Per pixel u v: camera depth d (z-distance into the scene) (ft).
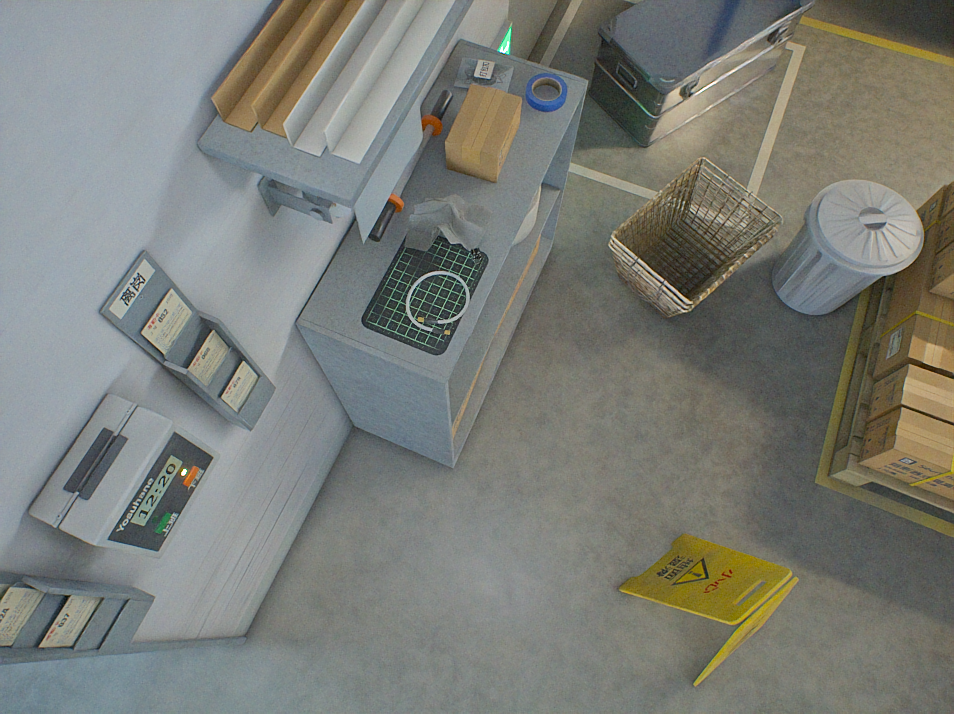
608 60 8.946
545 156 5.768
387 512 7.479
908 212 7.320
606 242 8.791
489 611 7.092
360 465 7.679
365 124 3.329
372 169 3.289
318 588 7.180
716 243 8.491
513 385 8.044
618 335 8.290
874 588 7.182
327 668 6.890
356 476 7.632
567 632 7.015
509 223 5.515
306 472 6.877
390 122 3.350
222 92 3.240
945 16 10.262
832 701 6.781
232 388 4.313
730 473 7.643
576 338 8.275
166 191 3.238
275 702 6.776
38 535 3.318
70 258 2.833
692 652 6.945
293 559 7.292
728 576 5.883
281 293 4.800
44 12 2.319
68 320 2.956
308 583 7.199
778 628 7.032
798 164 9.252
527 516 7.462
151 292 3.382
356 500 7.530
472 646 6.965
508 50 7.767
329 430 7.070
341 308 5.223
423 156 5.769
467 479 7.618
